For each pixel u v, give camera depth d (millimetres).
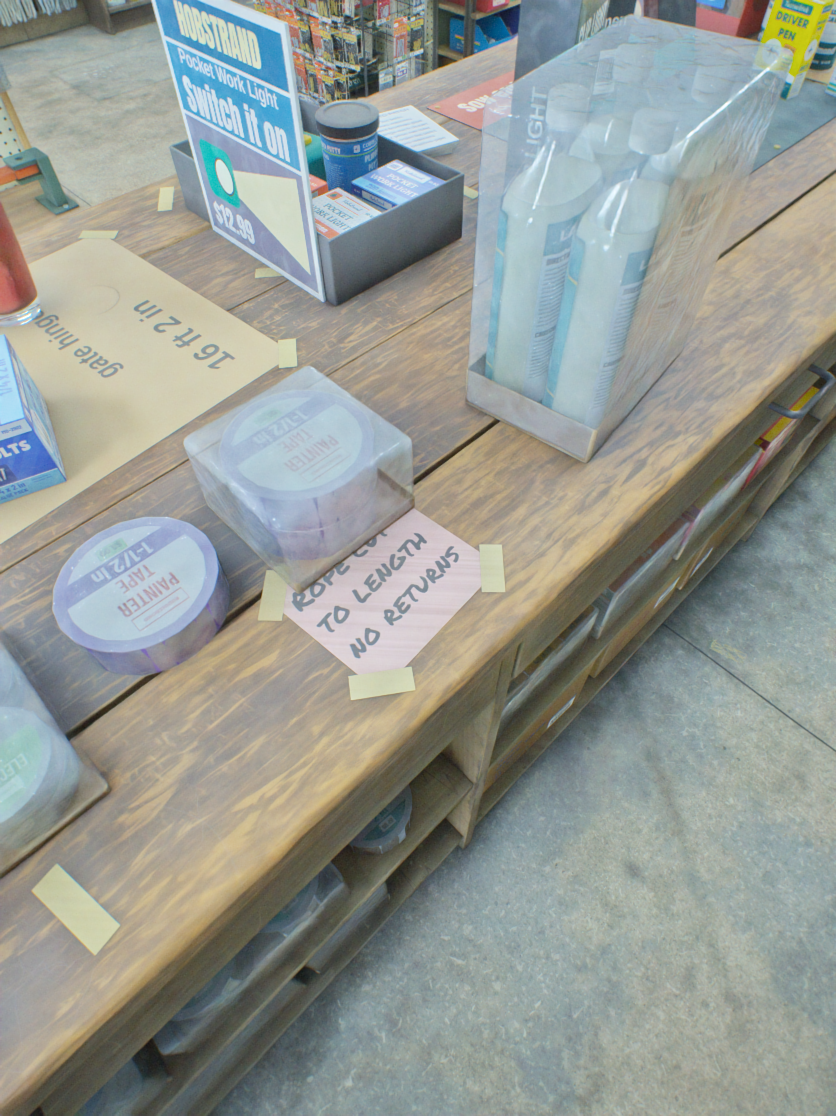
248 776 428
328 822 434
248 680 468
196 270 770
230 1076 1006
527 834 1298
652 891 1237
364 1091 1072
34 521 553
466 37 2924
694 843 1285
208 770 431
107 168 2940
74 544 539
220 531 546
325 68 2531
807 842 1284
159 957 371
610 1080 1077
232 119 656
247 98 619
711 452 612
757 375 652
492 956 1179
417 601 503
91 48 3799
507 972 1165
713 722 1427
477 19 3047
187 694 462
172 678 469
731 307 718
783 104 1017
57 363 673
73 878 394
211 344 688
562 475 578
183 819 413
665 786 1349
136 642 446
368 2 3096
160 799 420
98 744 442
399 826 866
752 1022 1120
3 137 1743
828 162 909
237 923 502
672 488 583
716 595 1613
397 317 713
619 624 1092
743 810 1320
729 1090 1068
